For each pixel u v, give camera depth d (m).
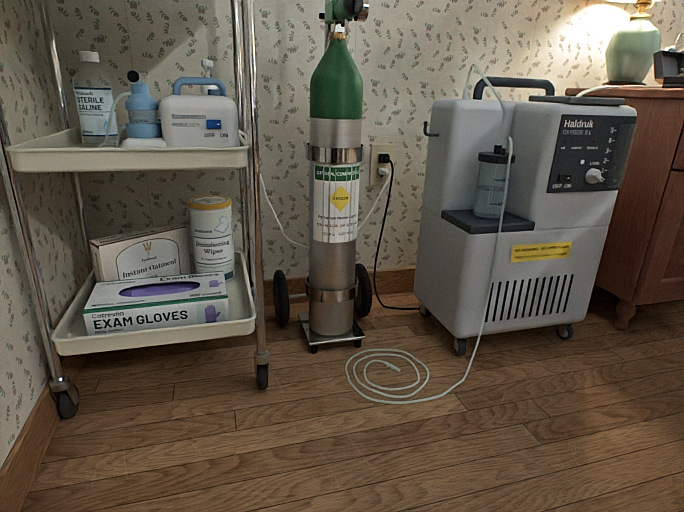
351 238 0.970
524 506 0.662
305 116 1.103
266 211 1.162
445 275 1.016
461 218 0.948
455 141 0.956
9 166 0.626
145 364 0.971
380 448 0.763
